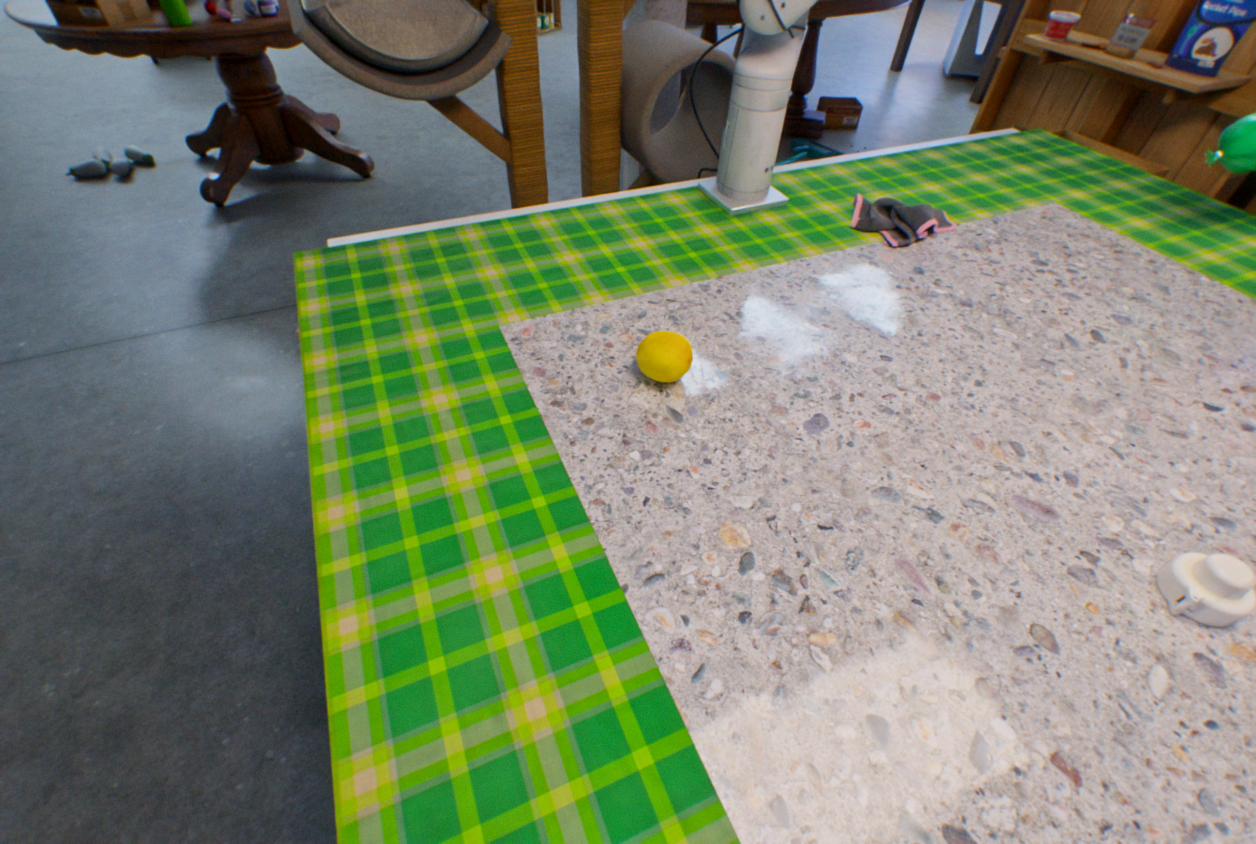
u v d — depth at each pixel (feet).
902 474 1.967
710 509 1.845
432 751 1.348
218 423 5.859
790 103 11.554
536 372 2.285
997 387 2.293
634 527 1.791
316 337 2.408
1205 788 1.333
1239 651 1.563
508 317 2.540
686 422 2.114
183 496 5.224
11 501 5.139
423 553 1.712
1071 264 2.978
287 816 3.574
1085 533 1.818
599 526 1.790
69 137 10.841
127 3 6.959
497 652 1.513
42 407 5.953
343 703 1.416
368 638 1.530
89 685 4.078
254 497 5.236
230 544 4.893
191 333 6.859
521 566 1.690
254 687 4.097
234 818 3.560
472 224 3.119
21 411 5.906
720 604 1.620
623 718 1.408
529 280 2.750
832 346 2.450
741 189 3.256
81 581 4.625
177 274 7.726
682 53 5.296
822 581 1.677
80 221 8.650
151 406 6.002
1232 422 2.187
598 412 2.138
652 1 6.421
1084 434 2.122
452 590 1.632
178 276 7.693
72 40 7.037
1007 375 2.346
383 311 2.547
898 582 1.681
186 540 4.909
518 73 5.193
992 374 2.348
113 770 3.721
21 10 7.242
